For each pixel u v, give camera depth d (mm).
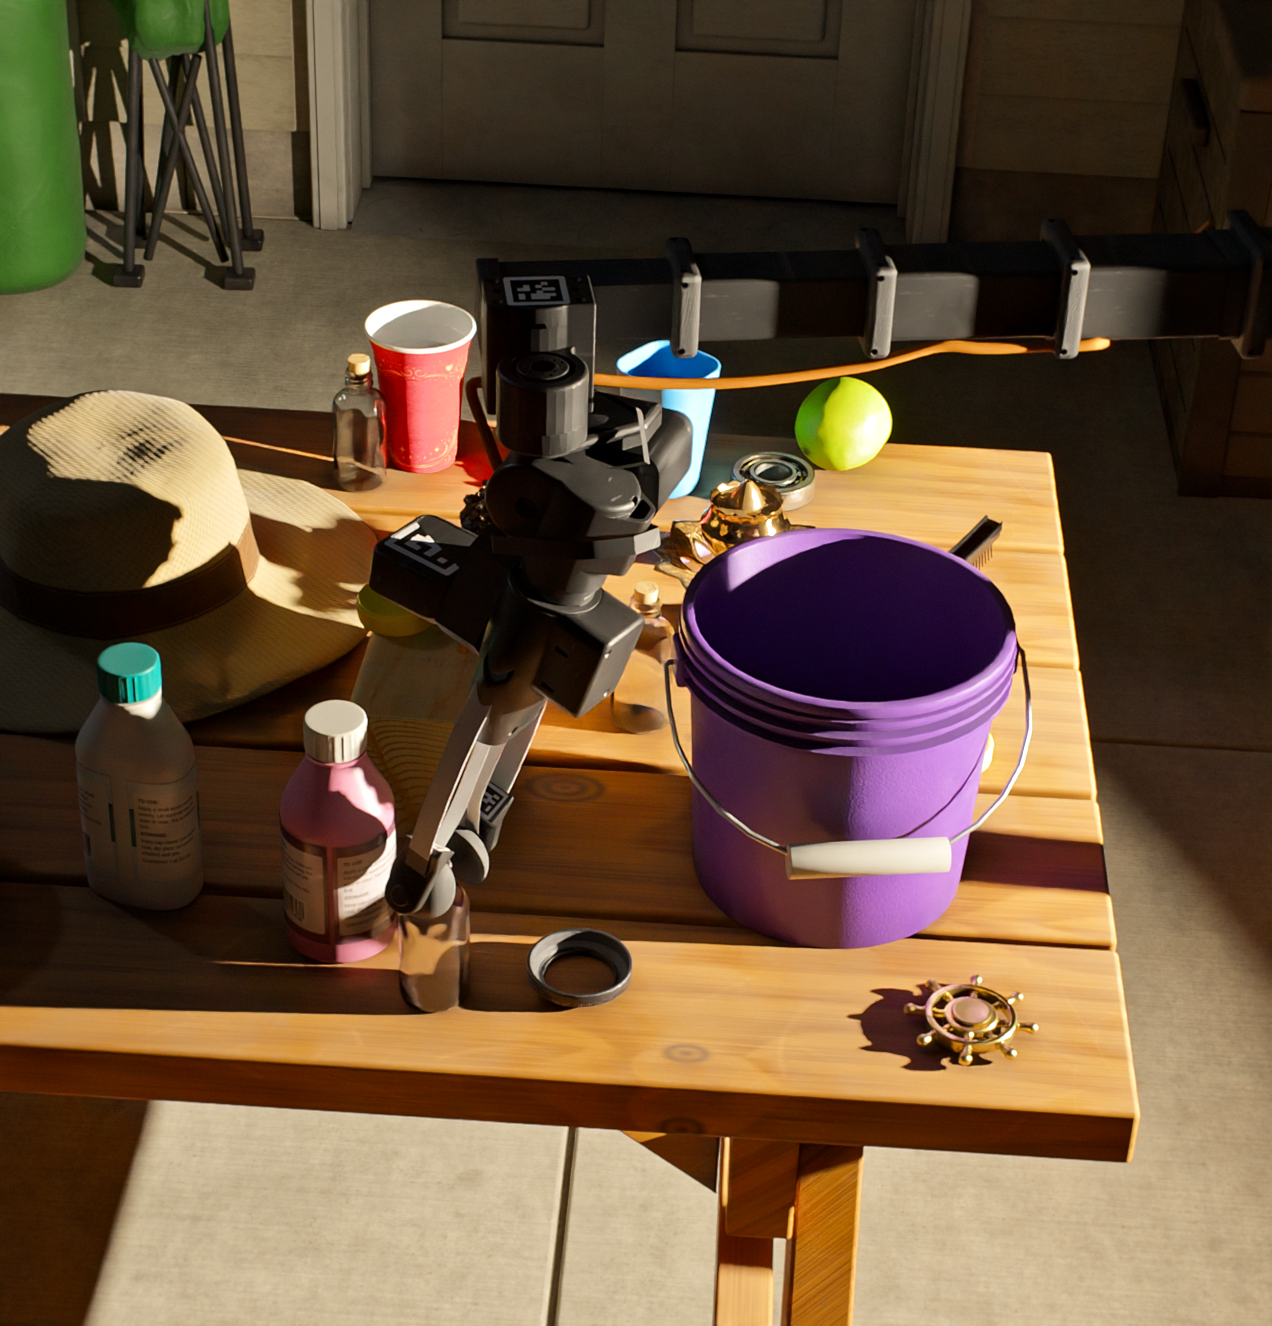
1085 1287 2398
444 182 4238
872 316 1399
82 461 1819
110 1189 2457
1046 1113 1507
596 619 1376
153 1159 2490
